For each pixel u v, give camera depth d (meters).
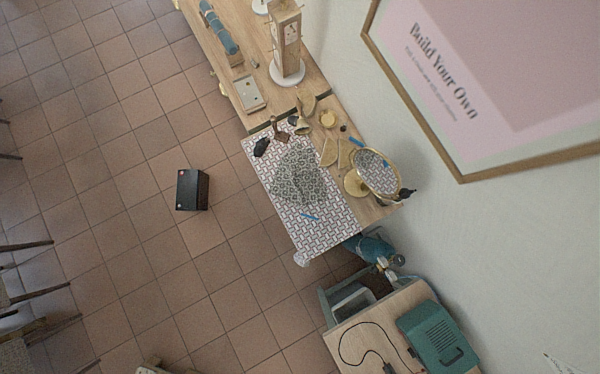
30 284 1.717
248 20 1.024
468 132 0.465
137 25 2.059
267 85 0.976
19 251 1.753
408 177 0.777
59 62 1.999
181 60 2.008
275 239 1.777
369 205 0.899
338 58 0.810
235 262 1.749
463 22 0.373
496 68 0.362
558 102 0.314
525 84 0.338
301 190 0.902
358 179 0.894
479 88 0.402
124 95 1.954
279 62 0.873
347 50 0.735
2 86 1.961
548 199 0.401
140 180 1.842
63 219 1.792
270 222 1.796
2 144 1.882
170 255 1.754
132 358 1.643
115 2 2.094
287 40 0.761
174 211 1.805
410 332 0.862
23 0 2.092
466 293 0.806
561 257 0.431
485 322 0.786
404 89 0.568
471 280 0.738
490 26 0.342
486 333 0.816
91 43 2.029
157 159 1.870
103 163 1.862
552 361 0.582
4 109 1.929
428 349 0.850
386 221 1.171
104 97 1.951
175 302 1.702
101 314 1.687
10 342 1.294
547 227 0.427
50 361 1.639
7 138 1.890
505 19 0.322
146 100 1.948
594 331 0.443
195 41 2.037
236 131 1.910
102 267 1.738
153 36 2.043
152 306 1.697
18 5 2.084
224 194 1.828
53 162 1.861
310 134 0.943
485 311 0.753
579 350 0.496
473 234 0.621
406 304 0.994
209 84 1.974
